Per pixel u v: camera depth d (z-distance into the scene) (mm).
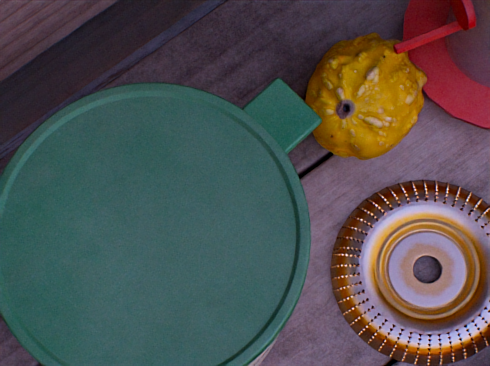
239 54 732
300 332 687
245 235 580
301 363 682
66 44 915
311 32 734
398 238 695
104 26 929
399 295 685
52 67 928
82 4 714
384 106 657
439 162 710
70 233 583
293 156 714
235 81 727
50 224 585
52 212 586
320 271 695
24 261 580
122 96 600
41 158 593
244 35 735
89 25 915
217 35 735
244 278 574
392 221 692
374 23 734
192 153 591
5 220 586
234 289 573
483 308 676
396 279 688
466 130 715
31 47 717
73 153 593
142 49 988
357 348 683
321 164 713
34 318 573
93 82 982
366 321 678
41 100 956
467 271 689
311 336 686
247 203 584
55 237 583
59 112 597
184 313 571
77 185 589
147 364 565
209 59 732
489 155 710
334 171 711
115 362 566
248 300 572
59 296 575
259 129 592
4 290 576
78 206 586
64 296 575
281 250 577
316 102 662
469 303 680
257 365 670
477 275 684
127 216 584
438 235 693
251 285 573
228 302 572
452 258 690
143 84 600
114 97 599
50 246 582
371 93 655
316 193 708
